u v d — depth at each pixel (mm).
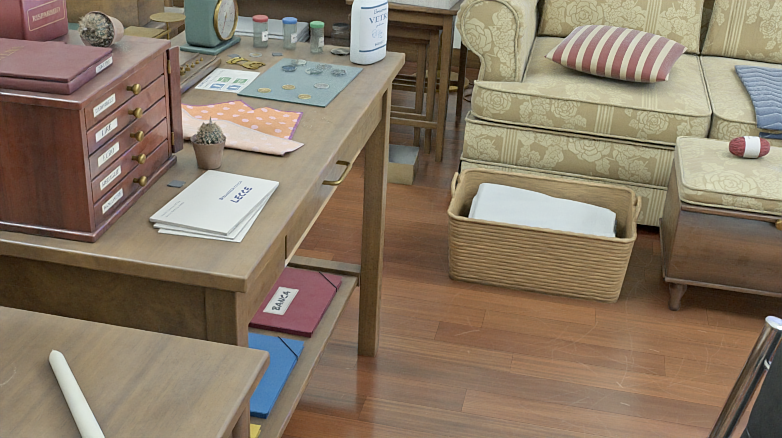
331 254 2812
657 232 3036
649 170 2923
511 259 2630
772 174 2483
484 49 2952
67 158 1225
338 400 2201
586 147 2941
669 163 2902
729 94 2975
